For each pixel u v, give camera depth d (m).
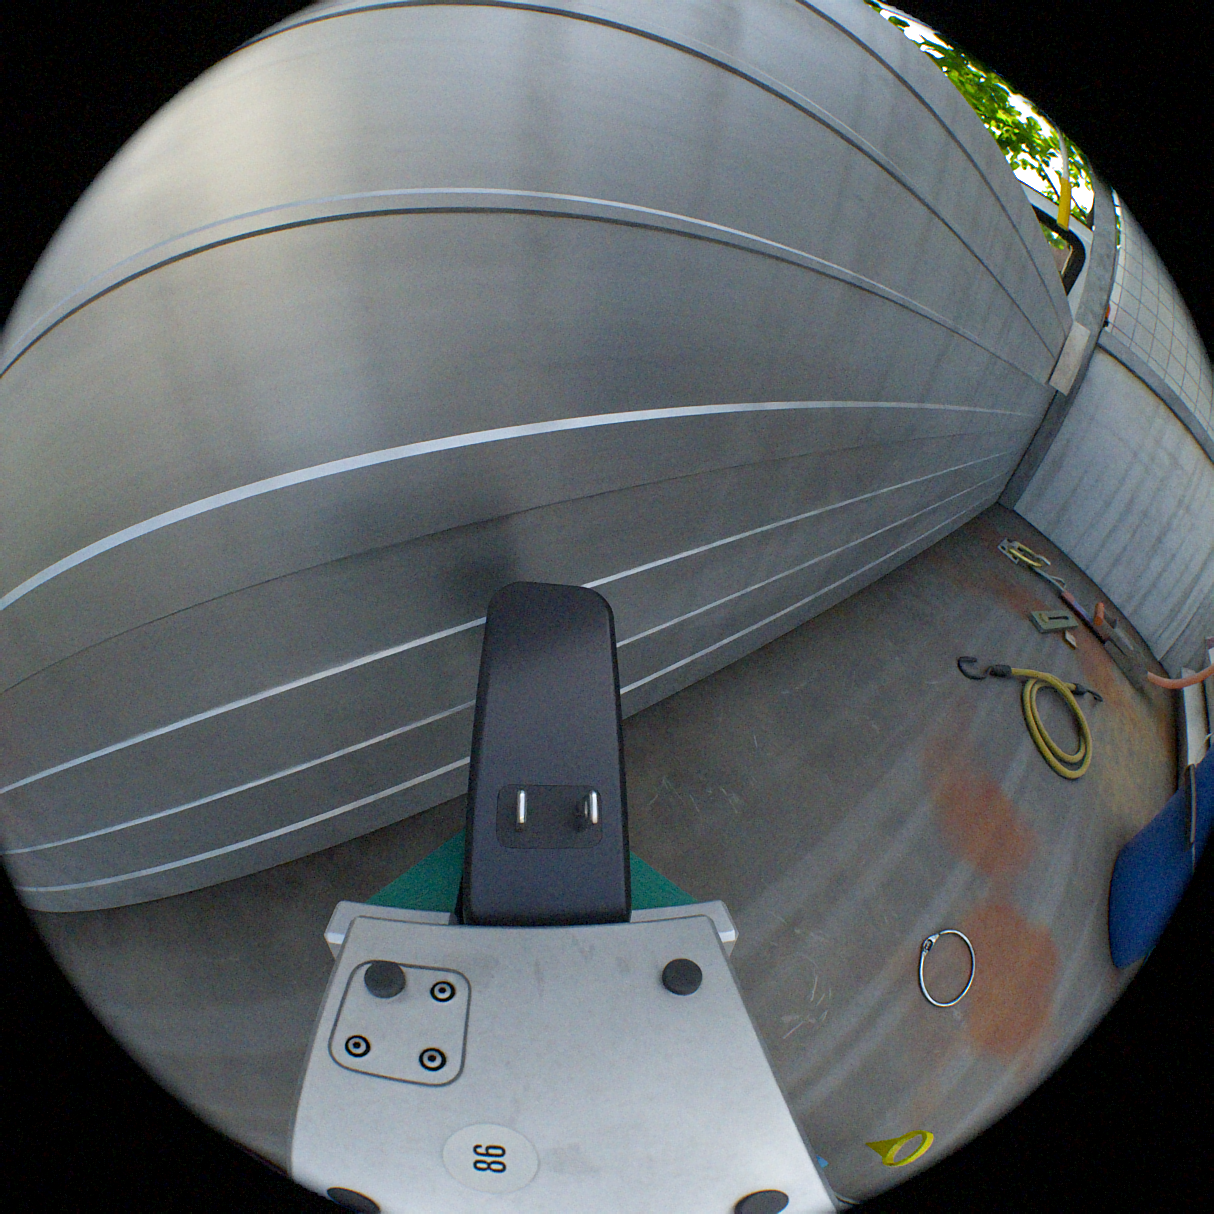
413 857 0.213
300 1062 0.116
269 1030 0.123
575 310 0.095
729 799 0.261
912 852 0.237
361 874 0.200
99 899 0.113
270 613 0.103
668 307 0.106
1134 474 0.443
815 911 0.211
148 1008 0.090
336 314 0.069
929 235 0.128
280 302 0.061
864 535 0.320
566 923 0.072
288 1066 0.111
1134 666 0.377
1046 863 0.217
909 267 0.137
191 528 0.075
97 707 0.080
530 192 0.069
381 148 0.050
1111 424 0.461
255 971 0.145
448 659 0.156
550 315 0.093
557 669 0.103
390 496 0.101
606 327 0.102
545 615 0.111
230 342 0.060
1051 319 0.286
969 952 0.180
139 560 0.070
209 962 0.137
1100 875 0.194
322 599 0.110
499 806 0.083
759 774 0.275
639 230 0.087
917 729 0.311
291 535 0.092
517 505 0.124
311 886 0.188
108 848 0.106
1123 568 0.512
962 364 0.224
